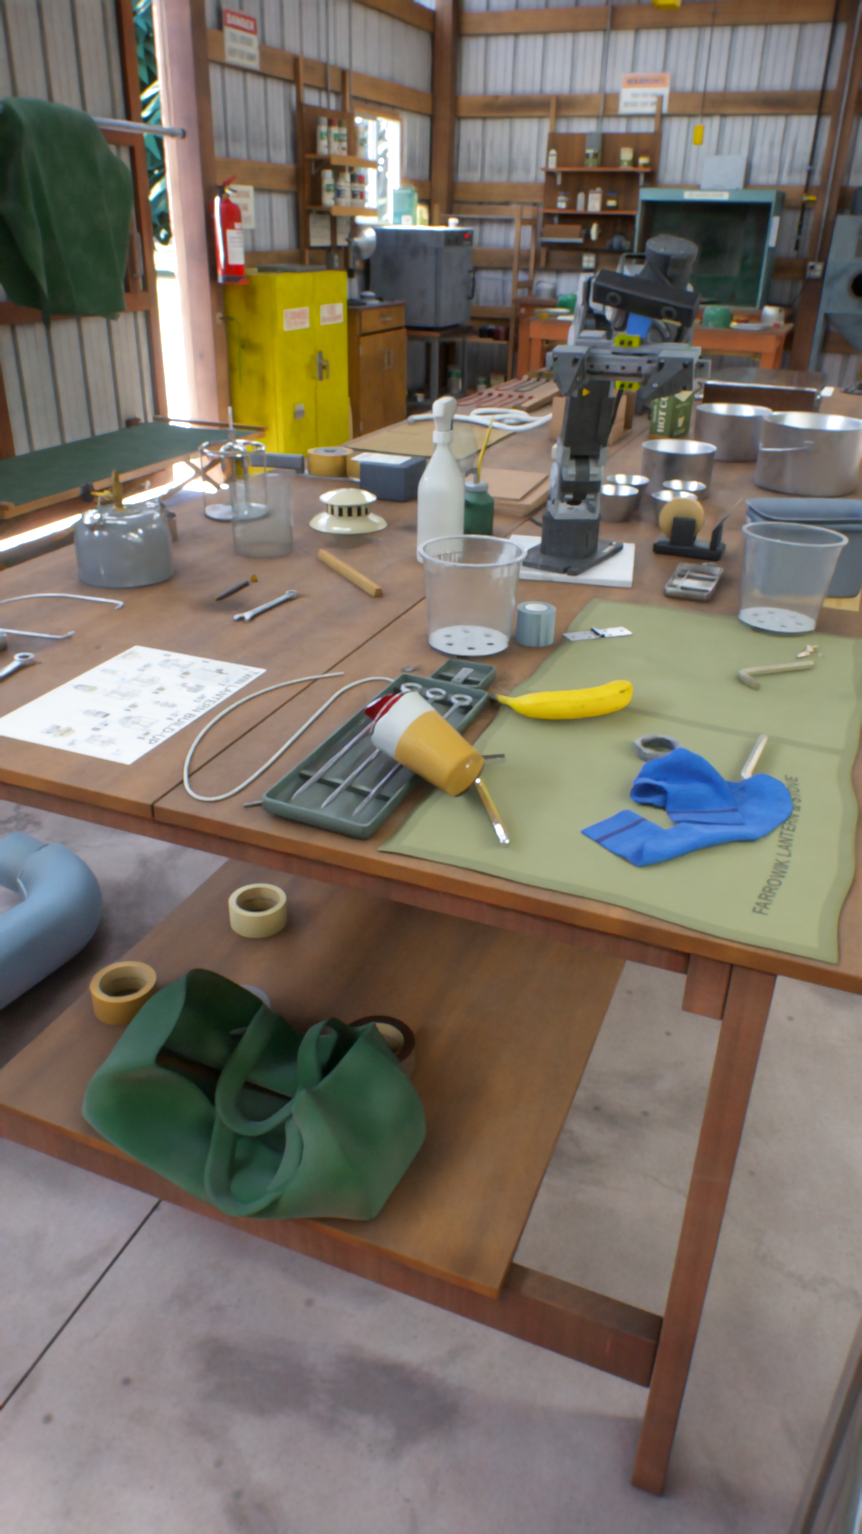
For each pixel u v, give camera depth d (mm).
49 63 4634
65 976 2146
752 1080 966
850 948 882
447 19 7734
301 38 6292
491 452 2756
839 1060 1978
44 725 1229
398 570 1807
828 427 2501
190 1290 1525
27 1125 1522
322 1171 1289
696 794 1079
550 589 1732
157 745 1190
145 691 1323
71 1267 1554
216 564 1815
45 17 4565
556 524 1801
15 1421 1355
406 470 2213
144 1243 1593
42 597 1639
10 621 1540
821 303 7195
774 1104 1875
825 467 2343
